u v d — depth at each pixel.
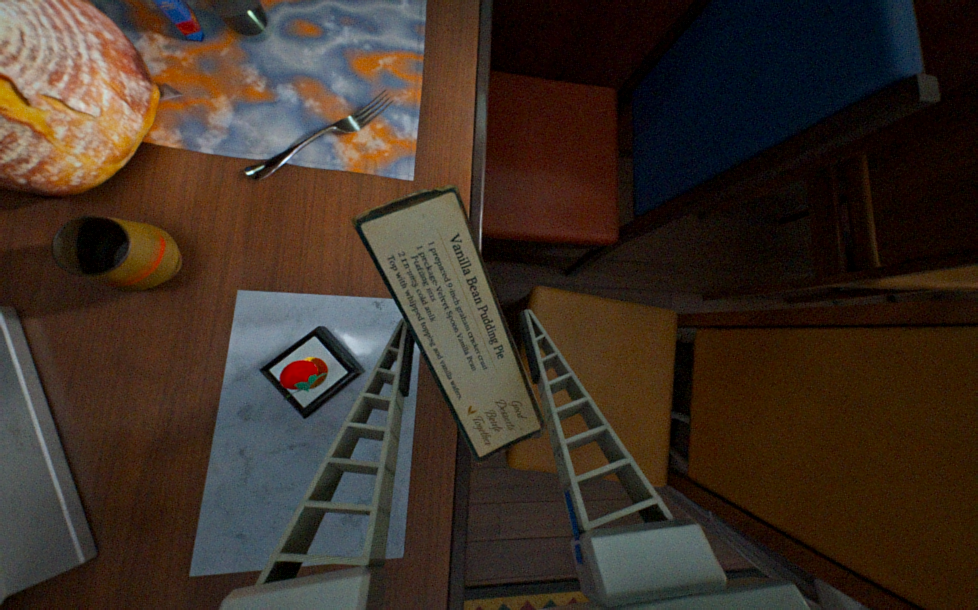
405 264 0.086
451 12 0.412
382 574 0.068
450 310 0.094
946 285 0.854
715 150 0.509
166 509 0.301
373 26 0.392
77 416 0.299
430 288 0.090
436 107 0.393
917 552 0.359
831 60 0.376
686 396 1.034
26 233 0.311
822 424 0.456
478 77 0.407
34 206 0.314
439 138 0.389
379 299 0.353
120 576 0.290
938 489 0.354
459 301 0.094
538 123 0.722
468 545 1.025
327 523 0.319
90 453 0.298
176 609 0.294
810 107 0.392
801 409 0.481
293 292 0.341
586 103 0.748
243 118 0.354
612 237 0.720
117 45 0.301
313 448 0.325
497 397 0.111
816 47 0.391
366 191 0.367
